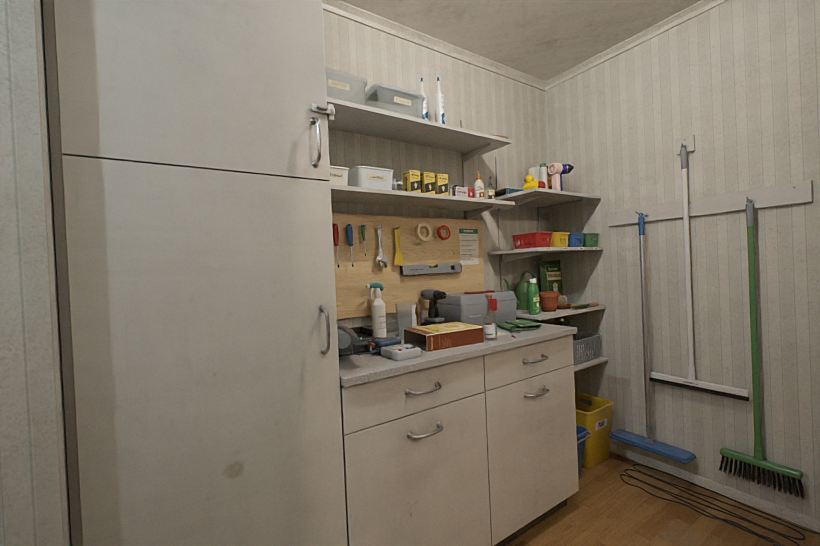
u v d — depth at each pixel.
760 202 1.687
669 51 1.976
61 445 0.756
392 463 1.206
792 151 1.608
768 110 1.666
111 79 0.821
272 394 1.000
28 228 0.714
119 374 0.820
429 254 1.988
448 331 1.426
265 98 1.003
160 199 0.867
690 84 1.905
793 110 1.601
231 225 0.951
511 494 1.518
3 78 0.698
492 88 2.325
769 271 1.686
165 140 0.875
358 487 1.137
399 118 1.619
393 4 1.750
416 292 1.936
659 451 1.966
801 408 1.619
